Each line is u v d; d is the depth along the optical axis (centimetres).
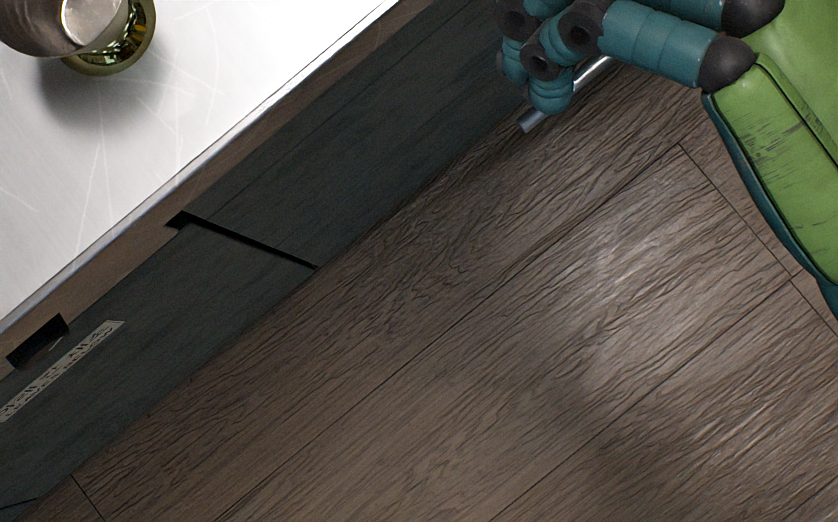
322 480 146.1
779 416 140.6
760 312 141.7
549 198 145.5
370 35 64.0
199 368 148.9
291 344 147.8
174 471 148.2
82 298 84.8
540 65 43.8
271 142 84.3
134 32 63.6
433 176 147.3
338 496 145.7
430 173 135.0
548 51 43.2
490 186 146.4
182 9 64.3
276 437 147.1
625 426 142.5
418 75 96.1
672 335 142.6
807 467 139.8
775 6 40.9
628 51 41.3
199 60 64.0
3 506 128.5
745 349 141.6
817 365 140.5
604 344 143.5
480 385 144.8
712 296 142.4
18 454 112.4
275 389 147.6
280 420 147.2
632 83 145.4
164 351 118.2
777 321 141.4
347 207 120.0
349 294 147.4
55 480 136.4
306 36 63.4
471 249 146.1
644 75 145.3
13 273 64.3
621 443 142.4
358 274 147.5
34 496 135.9
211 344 131.7
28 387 94.7
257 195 93.4
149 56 64.3
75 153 64.4
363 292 147.2
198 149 63.6
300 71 63.3
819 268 41.1
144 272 90.0
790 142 40.0
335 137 94.7
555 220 145.2
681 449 141.5
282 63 63.4
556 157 145.8
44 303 64.5
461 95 112.6
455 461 144.4
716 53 40.1
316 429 146.6
